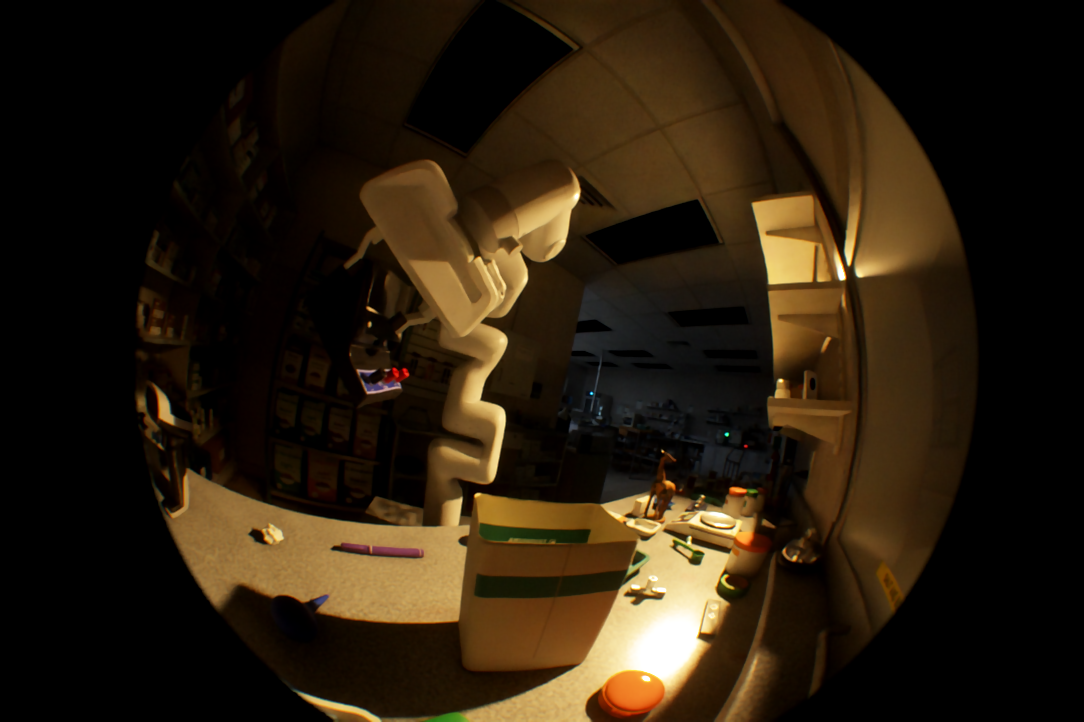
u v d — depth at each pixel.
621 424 7.384
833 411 0.279
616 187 1.558
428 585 0.229
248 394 0.906
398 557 0.262
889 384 0.112
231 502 0.111
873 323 0.155
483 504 0.217
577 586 0.155
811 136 0.182
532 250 0.334
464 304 0.271
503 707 0.067
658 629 0.198
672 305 3.171
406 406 1.822
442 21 0.345
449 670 0.101
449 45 0.530
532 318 2.652
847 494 0.165
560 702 0.082
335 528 0.247
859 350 0.206
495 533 0.215
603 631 0.202
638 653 0.155
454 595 0.228
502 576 0.139
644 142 1.116
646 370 7.731
